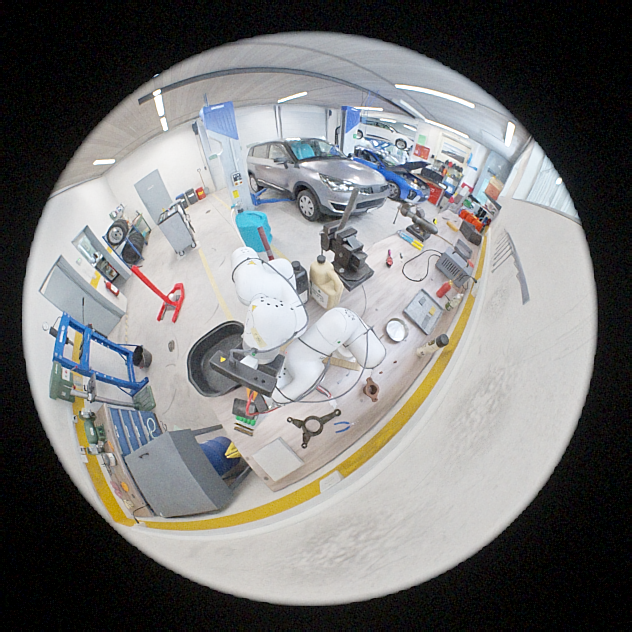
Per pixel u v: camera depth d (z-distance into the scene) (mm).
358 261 890
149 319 1926
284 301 339
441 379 463
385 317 933
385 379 768
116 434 492
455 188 3062
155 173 2280
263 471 554
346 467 462
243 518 300
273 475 526
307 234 2650
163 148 1728
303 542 132
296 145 2517
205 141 2543
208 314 1947
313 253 2410
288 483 526
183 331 1833
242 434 644
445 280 1090
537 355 103
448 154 2256
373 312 949
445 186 3076
